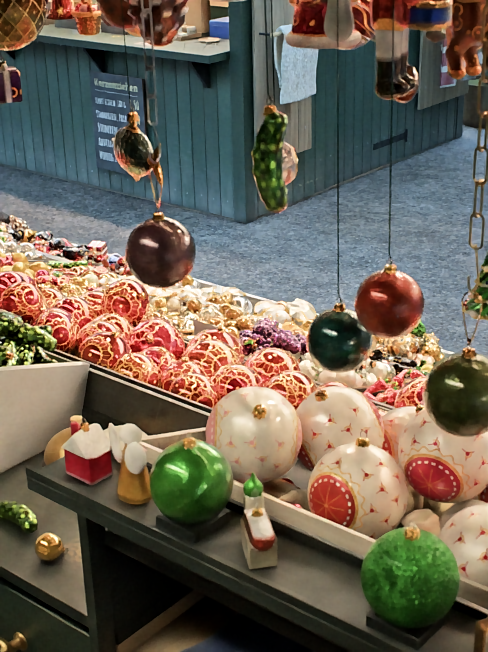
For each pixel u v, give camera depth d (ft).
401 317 2.483
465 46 2.911
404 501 2.779
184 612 3.412
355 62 20.532
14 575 3.456
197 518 2.475
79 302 4.952
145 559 2.940
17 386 3.973
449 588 2.116
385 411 4.070
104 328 4.611
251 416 2.834
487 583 2.390
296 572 2.395
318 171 20.459
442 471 2.754
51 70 21.108
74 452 2.728
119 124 20.238
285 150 3.094
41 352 4.318
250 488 2.425
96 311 5.125
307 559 2.437
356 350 2.622
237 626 3.260
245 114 18.371
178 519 2.483
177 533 2.532
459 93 23.640
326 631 2.244
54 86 21.205
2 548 3.582
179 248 2.920
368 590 2.148
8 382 3.935
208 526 2.525
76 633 3.379
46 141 21.901
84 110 20.872
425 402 2.481
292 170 3.107
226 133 18.745
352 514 2.723
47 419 4.132
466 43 2.901
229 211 19.302
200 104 18.915
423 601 2.094
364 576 2.162
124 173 20.594
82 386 4.236
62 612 3.341
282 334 5.053
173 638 3.301
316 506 2.783
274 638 3.236
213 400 4.101
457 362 2.439
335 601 2.300
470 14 2.864
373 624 2.210
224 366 4.274
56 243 7.888
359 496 2.716
